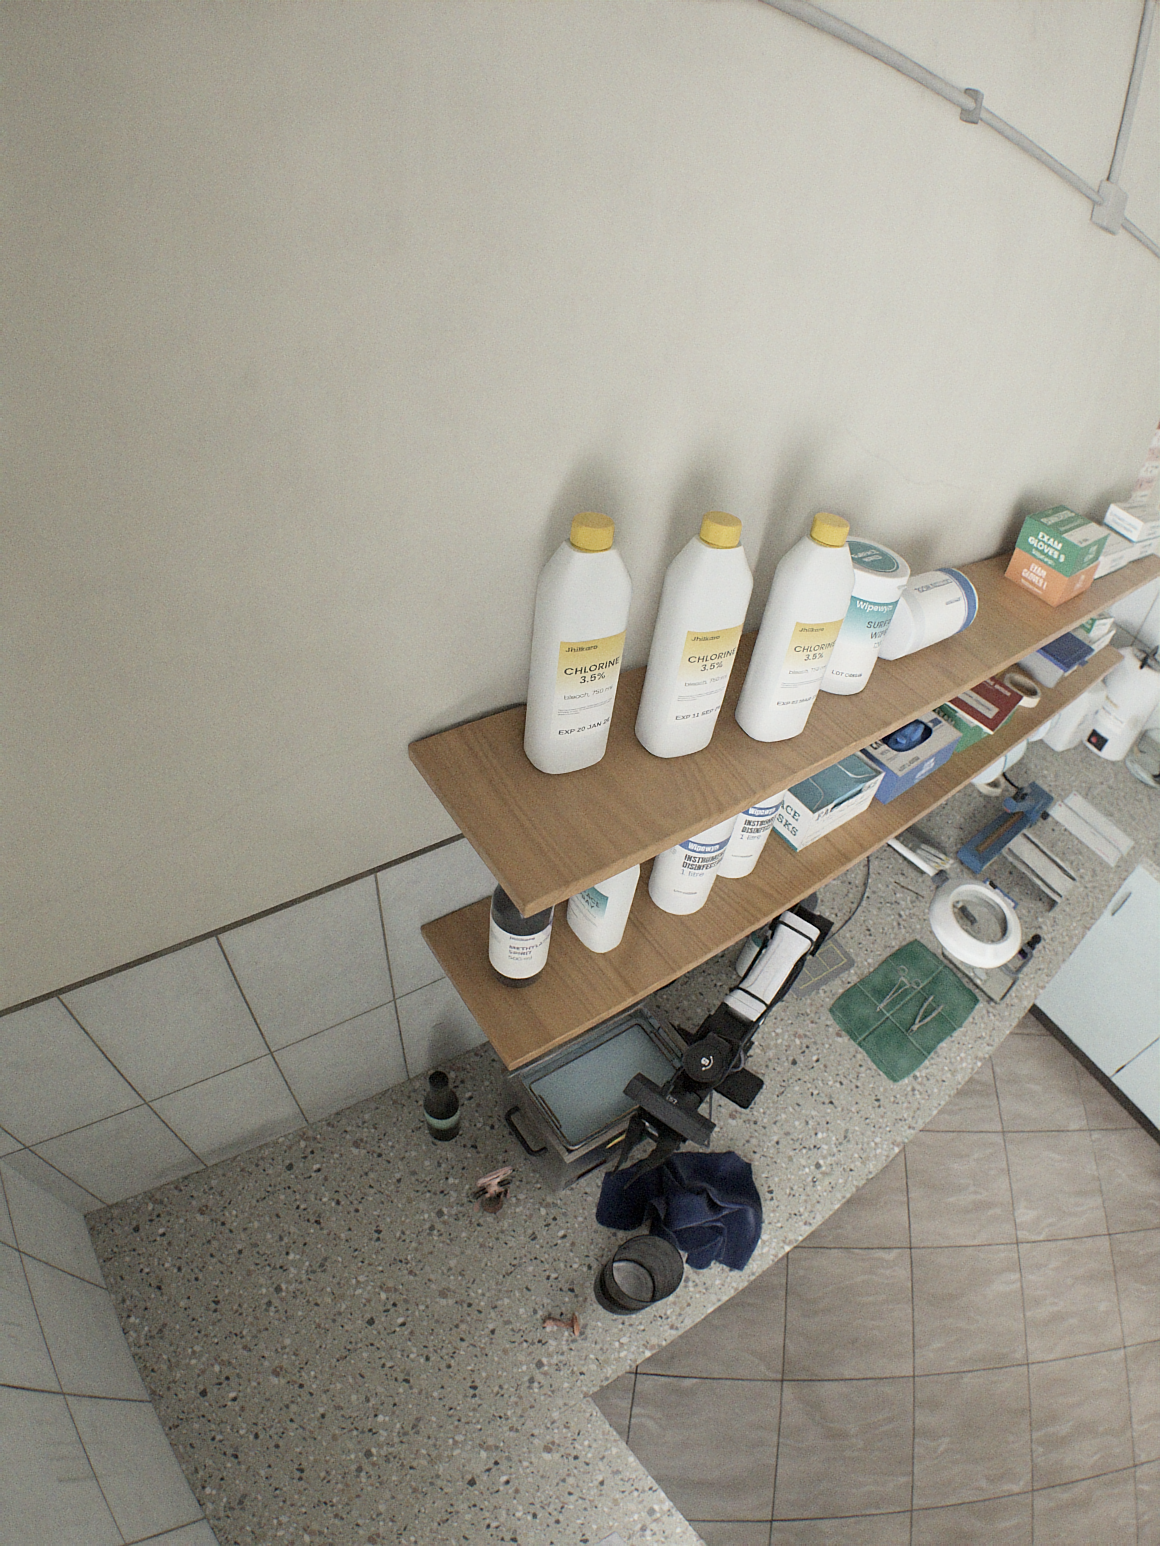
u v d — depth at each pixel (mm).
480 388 567
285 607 593
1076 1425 1277
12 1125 736
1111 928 2009
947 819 1887
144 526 478
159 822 642
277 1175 1081
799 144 549
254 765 672
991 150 663
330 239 423
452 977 918
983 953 1159
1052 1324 1537
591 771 752
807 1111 1257
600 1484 753
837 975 1490
